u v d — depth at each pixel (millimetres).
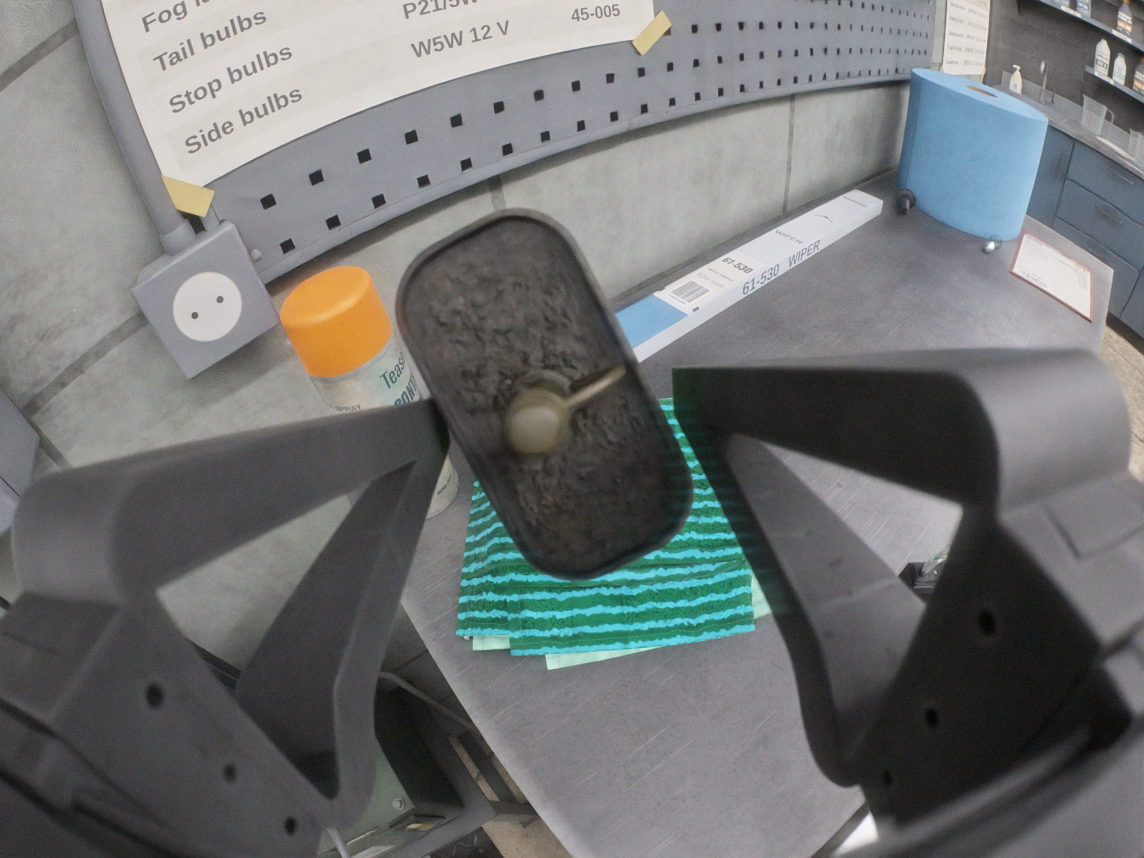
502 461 98
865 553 62
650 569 331
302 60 254
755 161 596
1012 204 581
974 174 579
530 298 93
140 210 255
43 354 247
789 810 244
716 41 427
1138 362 1503
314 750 52
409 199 368
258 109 257
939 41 685
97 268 252
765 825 241
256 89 247
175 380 339
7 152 156
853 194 695
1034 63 1591
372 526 77
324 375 305
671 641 316
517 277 92
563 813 265
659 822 254
